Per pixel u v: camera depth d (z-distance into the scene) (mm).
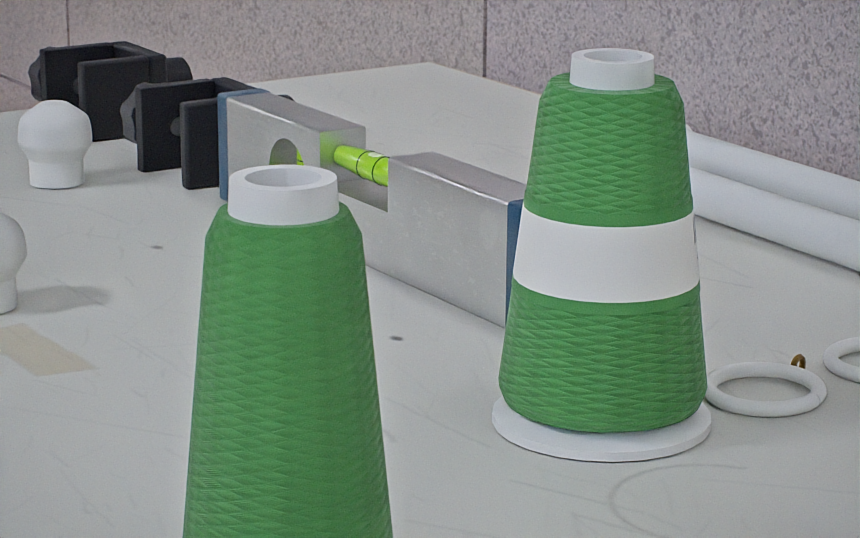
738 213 883
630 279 635
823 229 843
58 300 799
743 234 896
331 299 488
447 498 618
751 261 857
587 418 643
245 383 489
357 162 849
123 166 1003
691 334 652
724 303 802
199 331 501
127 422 675
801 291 818
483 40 1267
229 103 922
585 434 651
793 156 1055
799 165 926
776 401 684
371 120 1103
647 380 642
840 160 1027
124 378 716
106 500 614
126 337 758
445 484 628
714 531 596
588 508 611
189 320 777
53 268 840
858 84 1009
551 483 629
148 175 986
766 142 1070
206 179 963
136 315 782
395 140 1060
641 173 631
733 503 616
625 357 639
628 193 631
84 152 962
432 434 667
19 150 1032
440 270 799
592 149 630
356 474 500
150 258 854
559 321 642
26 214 918
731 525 600
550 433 654
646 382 642
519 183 781
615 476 635
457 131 1080
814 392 690
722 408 689
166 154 995
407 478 632
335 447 494
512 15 1238
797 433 671
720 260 858
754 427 675
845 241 833
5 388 705
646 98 630
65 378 715
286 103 912
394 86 1188
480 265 776
